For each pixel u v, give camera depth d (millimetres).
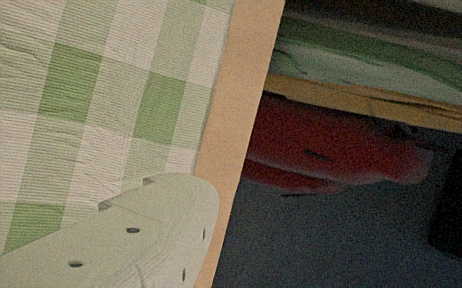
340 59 1088
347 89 1733
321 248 2824
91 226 129
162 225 130
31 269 119
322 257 2841
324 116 2145
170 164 617
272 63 1160
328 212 2810
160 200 136
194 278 139
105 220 130
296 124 2151
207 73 627
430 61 1008
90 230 128
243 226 2467
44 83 517
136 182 596
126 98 572
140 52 573
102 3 537
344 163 2108
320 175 2172
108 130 566
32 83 510
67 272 118
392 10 1194
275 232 2599
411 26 1295
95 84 548
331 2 1263
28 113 513
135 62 571
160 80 592
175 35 594
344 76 1126
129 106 575
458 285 3782
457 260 3518
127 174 588
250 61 669
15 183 517
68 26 522
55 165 537
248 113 681
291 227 2660
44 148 528
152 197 137
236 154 681
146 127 592
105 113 560
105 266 120
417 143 2137
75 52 530
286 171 2218
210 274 688
